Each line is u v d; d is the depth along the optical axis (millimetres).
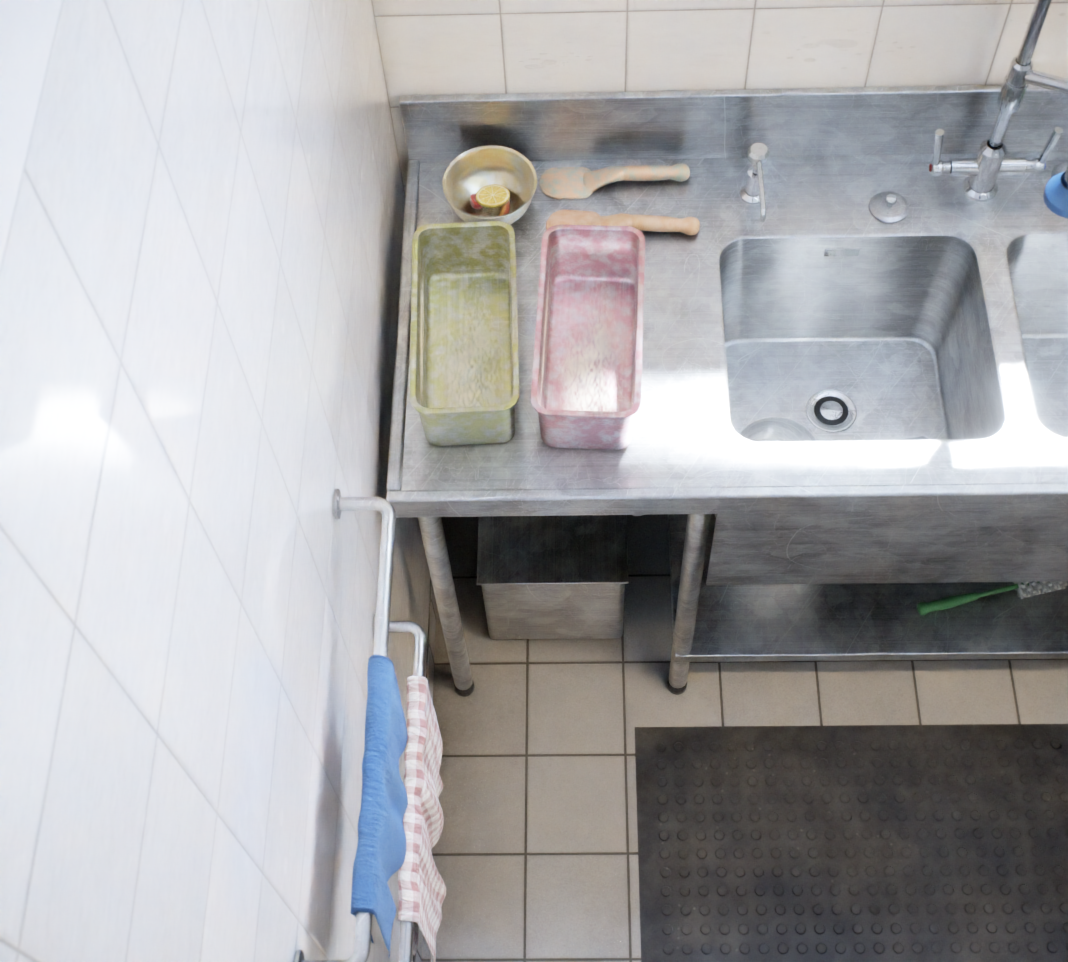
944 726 2962
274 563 1522
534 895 2819
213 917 1258
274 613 1519
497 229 2359
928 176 2532
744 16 2308
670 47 2365
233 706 1338
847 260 2524
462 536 3205
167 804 1124
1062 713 2970
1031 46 2219
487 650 3072
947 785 2899
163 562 1121
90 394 960
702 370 2348
